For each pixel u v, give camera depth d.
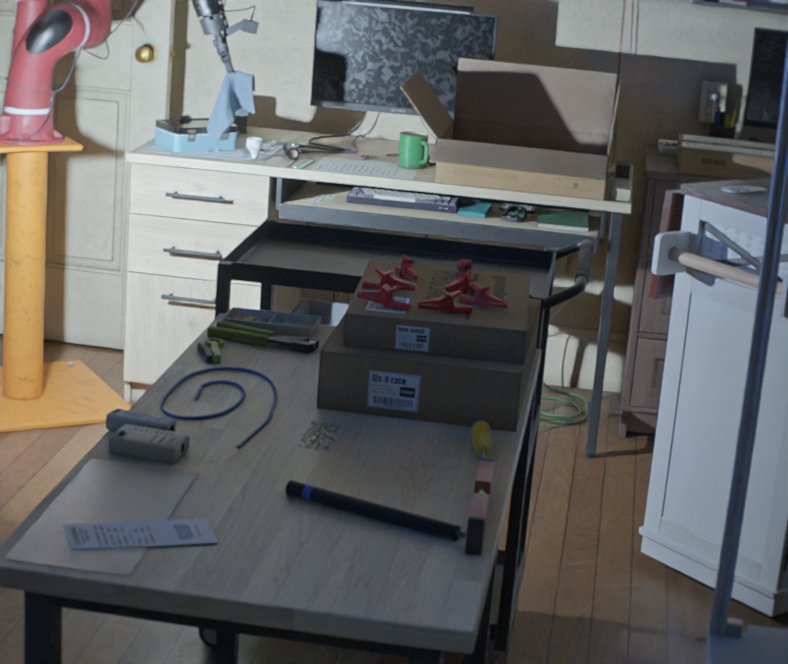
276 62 5.301
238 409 2.695
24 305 4.779
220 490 2.358
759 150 4.777
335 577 2.109
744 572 3.817
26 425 4.658
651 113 5.172
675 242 3.814
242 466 2.454
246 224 4.738
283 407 2.721
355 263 3.468
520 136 4.907
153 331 4.863
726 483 3.839
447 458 2.551
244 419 2.651
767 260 1.913
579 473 4.665
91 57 5.180
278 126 5.355
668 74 5.132
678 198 3.866
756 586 3.776
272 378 2.861
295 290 5.275
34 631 2.122
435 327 2.704
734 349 3.776
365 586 2.090
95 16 4.655
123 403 4.900
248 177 4.700
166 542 2.163
